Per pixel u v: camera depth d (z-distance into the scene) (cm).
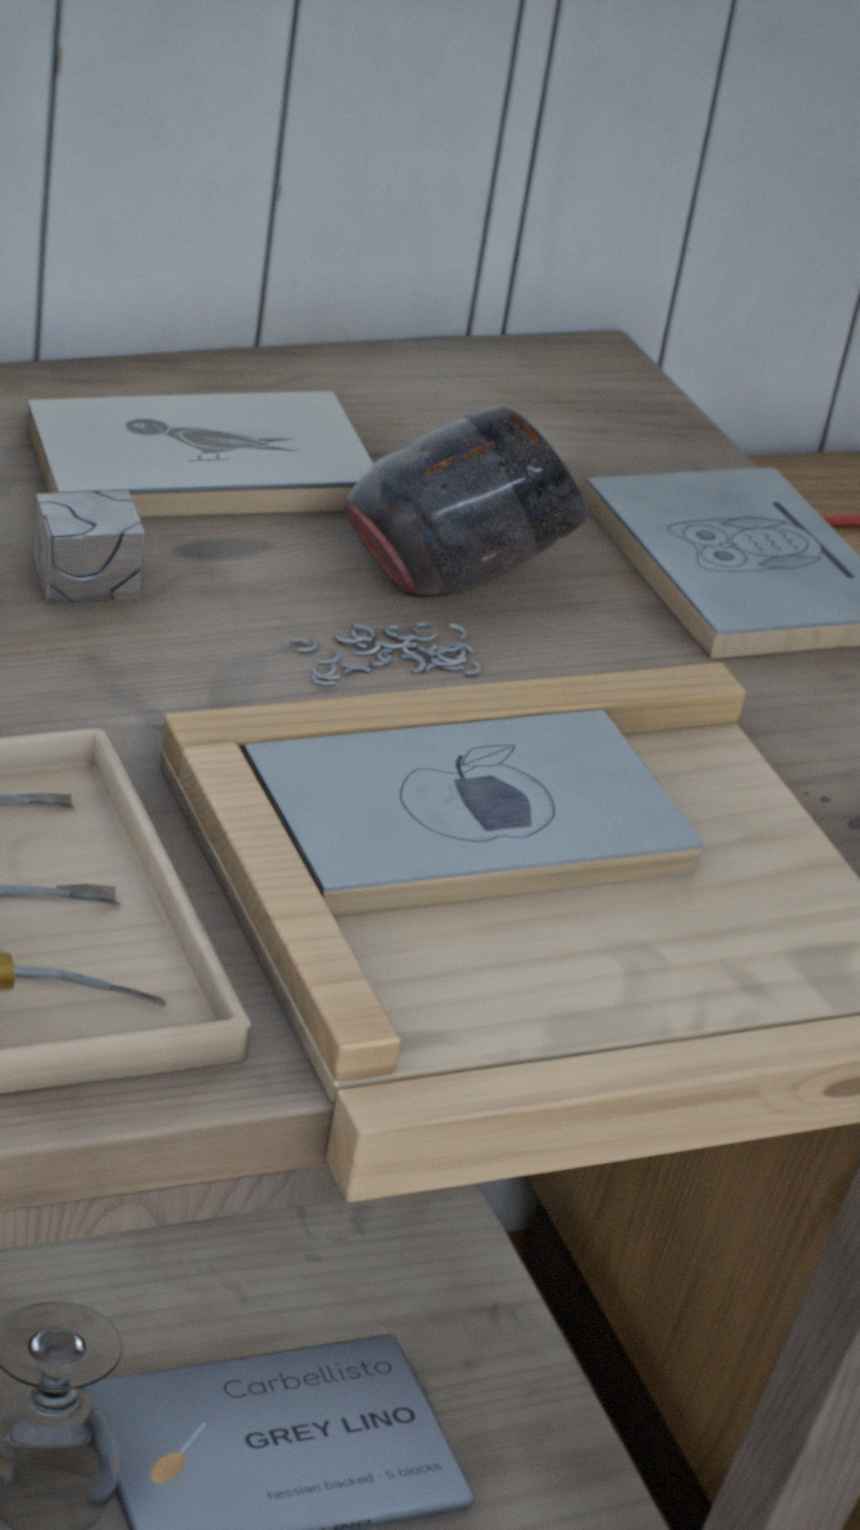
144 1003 96.6
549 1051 95.2
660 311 146.3
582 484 131.0
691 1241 171.4
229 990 95.1
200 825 104.4
